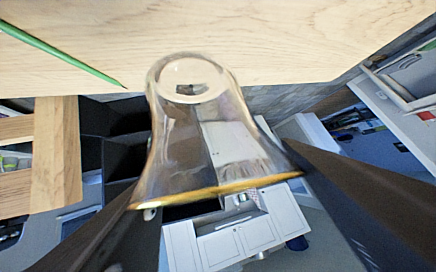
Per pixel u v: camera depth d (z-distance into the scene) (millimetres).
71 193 199
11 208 179
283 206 1865
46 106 221
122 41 156
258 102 1913
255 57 223
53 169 194
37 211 177
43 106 220
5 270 1002
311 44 222
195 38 171
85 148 1491
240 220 1733
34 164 192
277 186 1977
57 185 189
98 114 1093
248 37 185
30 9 116
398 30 234
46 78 180
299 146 53
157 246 52
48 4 115
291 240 1752
